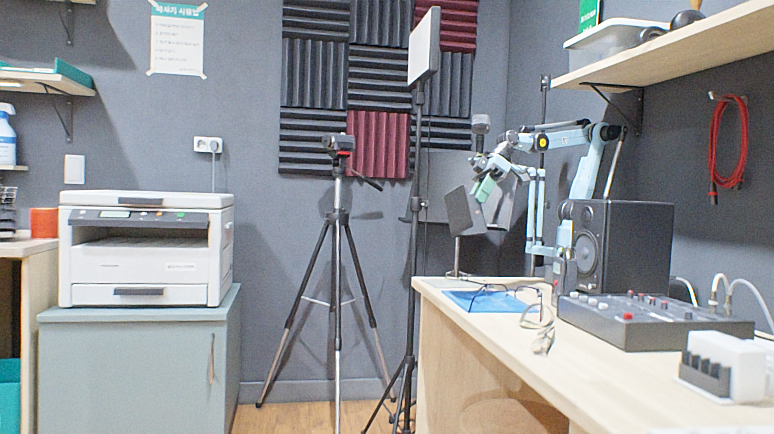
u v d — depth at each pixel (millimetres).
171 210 1782
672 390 726
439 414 1592
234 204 2302
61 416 1699
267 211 2330
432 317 1570
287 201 2344
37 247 1708
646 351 906
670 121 1410
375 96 2351
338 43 2342
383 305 2452
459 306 1198
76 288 1739
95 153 2187
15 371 1926
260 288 2343
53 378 1688
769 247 1109
